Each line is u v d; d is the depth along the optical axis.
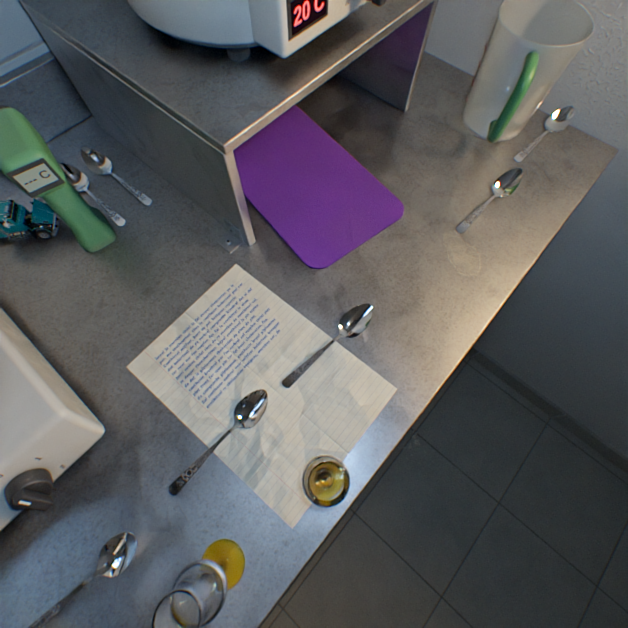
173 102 0.341
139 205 0.503
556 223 0.494
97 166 0.526
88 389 0.402
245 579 0.333
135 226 0.489
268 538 0.346
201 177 0.413
